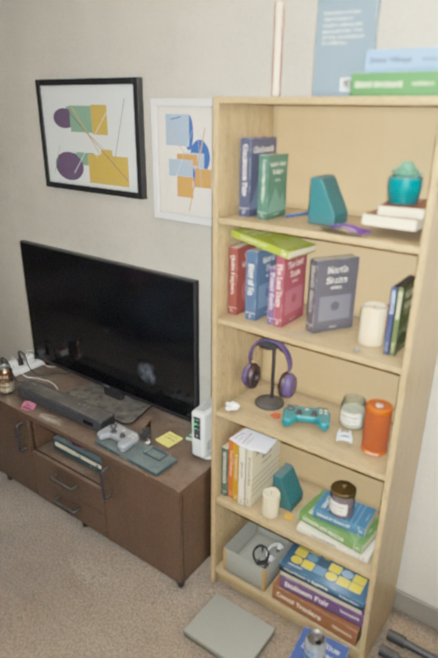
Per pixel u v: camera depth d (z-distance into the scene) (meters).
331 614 1.802
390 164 1.512
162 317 1.958
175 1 1.781
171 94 1.901
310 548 1.738
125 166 2.098
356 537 1.702
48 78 2.233
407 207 1.304
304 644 1.758
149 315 1.995
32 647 1.831
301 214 1.599
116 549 2.240
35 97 2.314
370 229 1.430
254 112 1.587
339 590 1.759
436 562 1.843
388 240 1.312
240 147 1.511
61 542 2.272
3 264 2.843
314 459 1.986
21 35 2.250
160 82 1.913
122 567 2.153
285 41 1.606
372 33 1.327
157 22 1.846
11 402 2.310
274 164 1.494
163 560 1.974
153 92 1.944
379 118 1.492
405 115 1.451
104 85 2.036
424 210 1.280
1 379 2.337
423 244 1.239
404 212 1.301
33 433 2.289
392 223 1.310
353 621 1.765
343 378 1.810
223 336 1.731
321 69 1.417
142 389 2.147
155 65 1.903
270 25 1.618
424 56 1.141
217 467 1.897
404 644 1.830
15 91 2.377
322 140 1.606
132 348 2.108
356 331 1.591
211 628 1.872
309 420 1.711
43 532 2.324
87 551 2.228
